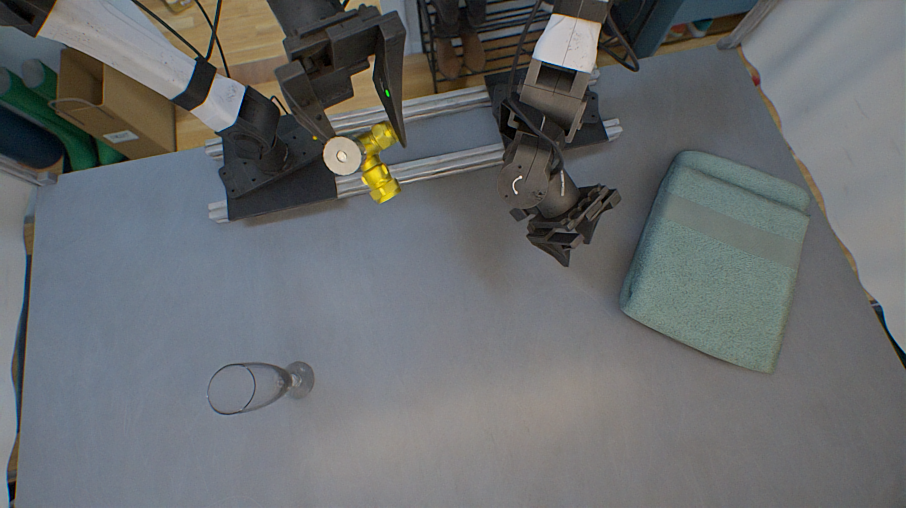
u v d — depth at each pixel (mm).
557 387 602
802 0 646
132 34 415
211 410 594
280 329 628
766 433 584
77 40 396
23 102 1400
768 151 714
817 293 642
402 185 697
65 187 698
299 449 579
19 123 1496
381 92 370
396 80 336
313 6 293
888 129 573
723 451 577
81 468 573
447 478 568
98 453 578
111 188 697
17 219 670
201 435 585
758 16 710
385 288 646
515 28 1804
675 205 605
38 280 651
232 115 506
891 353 615
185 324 630
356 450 579
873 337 622
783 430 585
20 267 648
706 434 583
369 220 679
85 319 633
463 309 636
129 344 622
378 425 588
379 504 559
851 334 623
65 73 1371
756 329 553
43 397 600
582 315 633
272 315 634
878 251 620
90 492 564
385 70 326
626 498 560
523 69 722
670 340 621
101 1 395
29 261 1524
